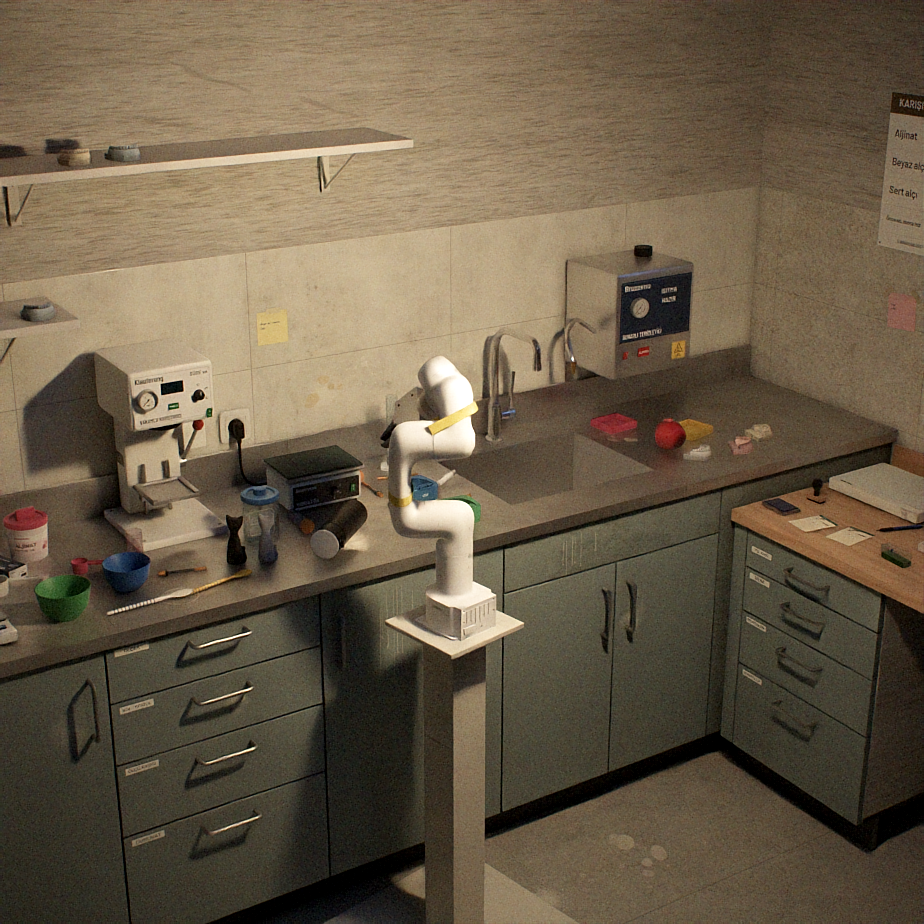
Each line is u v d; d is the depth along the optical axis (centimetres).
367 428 396.3
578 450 419.4
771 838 388.6
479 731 330.1
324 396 388.0
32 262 335.3
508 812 392.5
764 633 392.9
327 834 351.9
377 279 386.3
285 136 355.3
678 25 415.5
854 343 429.7
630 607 385.3
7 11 316.3
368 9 362.2
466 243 398.2
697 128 430.4
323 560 336.9
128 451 350.1
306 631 331.0
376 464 394.6
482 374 414.2
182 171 348.4
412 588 343.9
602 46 403.5
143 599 317.8
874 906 362.3
